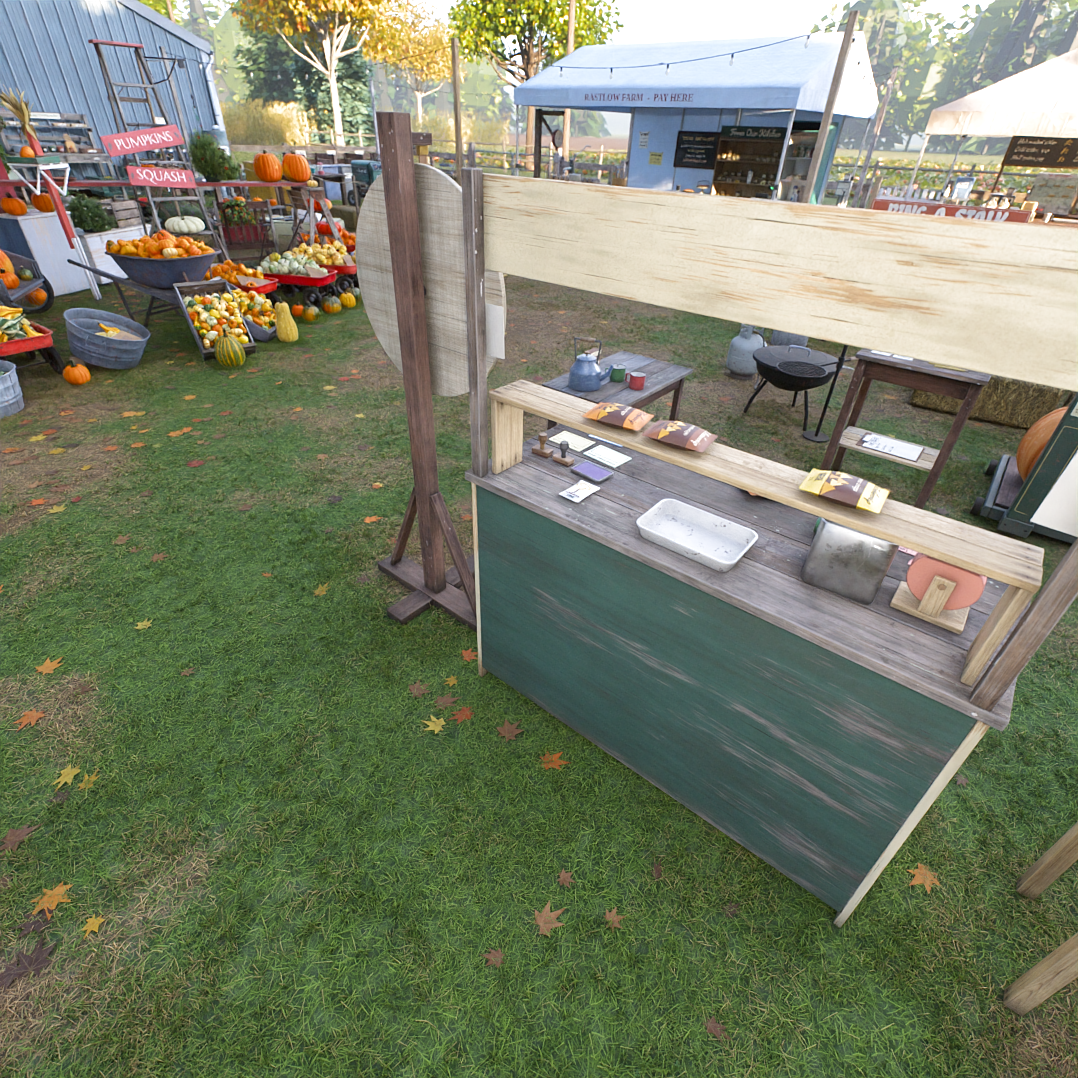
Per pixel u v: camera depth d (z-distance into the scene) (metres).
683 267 1.125
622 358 3.765
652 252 1.151
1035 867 1.637
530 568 1.779
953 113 7.658
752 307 1.076
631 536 1.510
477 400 1.600
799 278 1.007
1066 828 1.844
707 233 1.071
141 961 1.475
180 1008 1.397
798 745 1.409
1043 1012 1.452
